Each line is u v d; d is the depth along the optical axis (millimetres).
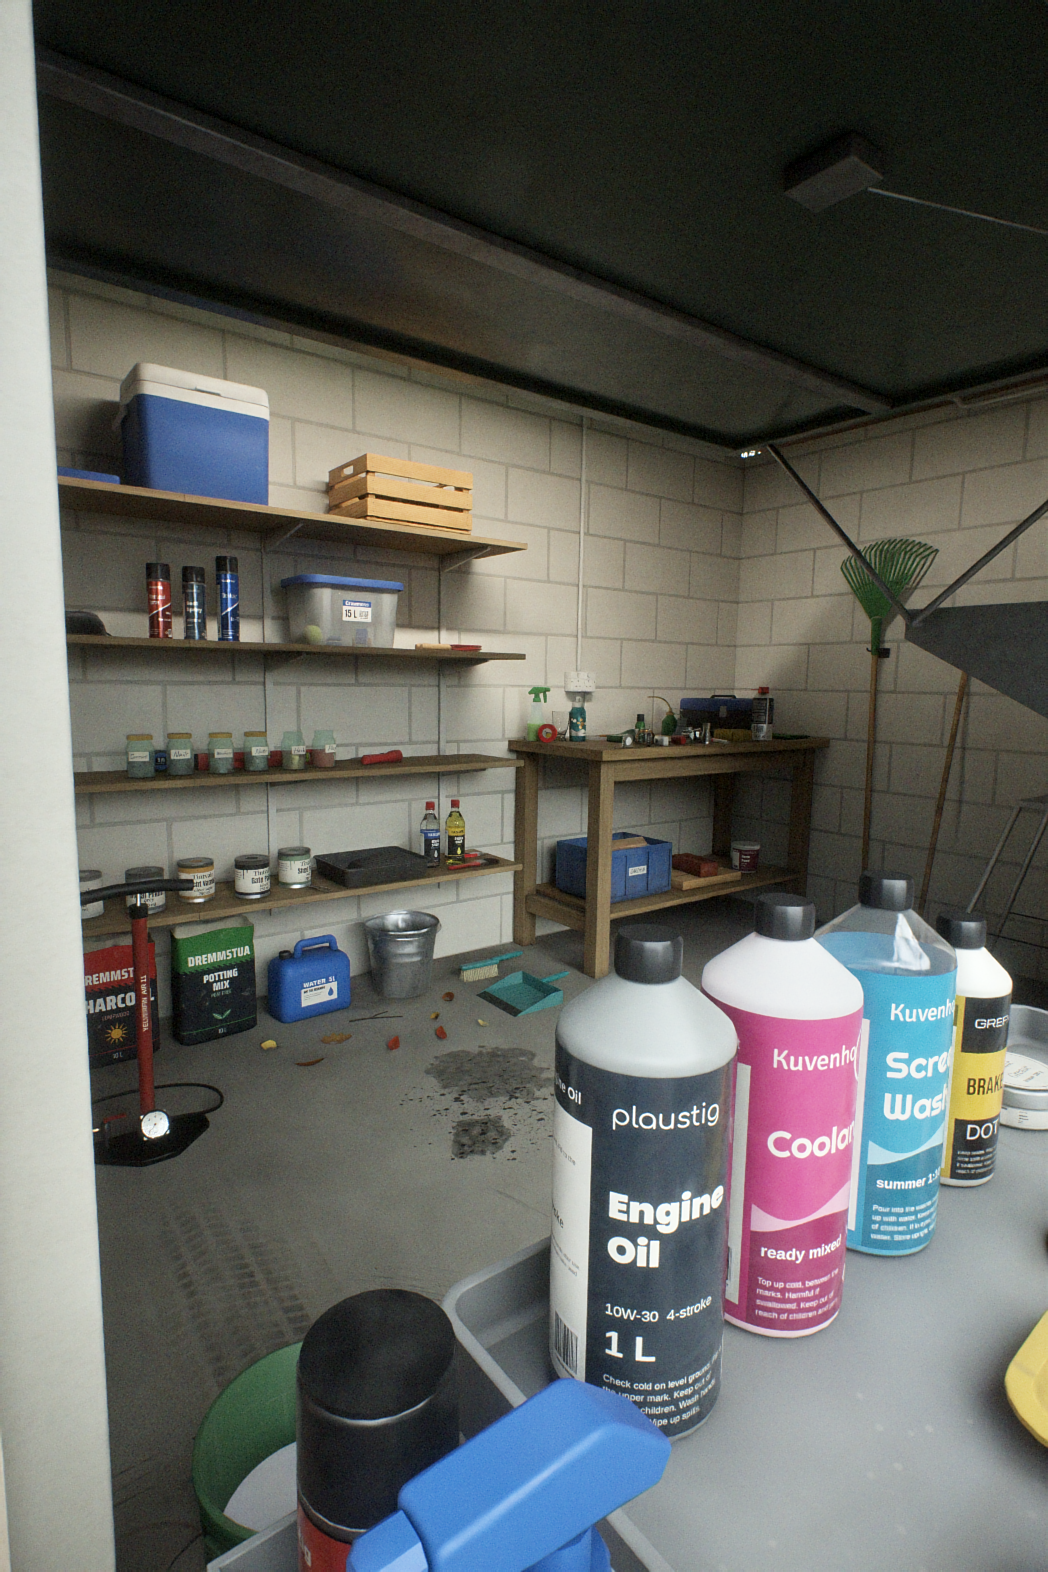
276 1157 1958
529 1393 398
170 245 1552
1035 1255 501
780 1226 422
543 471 3431
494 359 2076
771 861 4203
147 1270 1579
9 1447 465
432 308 1797
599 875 3123
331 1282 1556
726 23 1010
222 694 2737
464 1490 213
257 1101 2215
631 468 3723
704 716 3852
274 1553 371
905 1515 342
